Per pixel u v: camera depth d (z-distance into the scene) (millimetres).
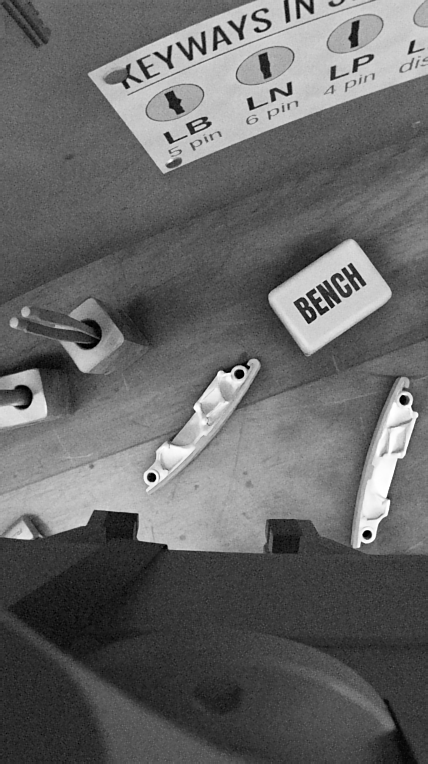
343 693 67
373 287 322
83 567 104
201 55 189
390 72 242
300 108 256
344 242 325
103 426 381
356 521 346
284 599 107
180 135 247
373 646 95
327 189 354
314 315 328
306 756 69
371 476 344
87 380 382
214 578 115
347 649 94
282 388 361
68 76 177
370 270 322
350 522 356
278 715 67
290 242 358
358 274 323
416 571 120
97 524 163
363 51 217
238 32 182
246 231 363
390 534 352
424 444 347
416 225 345
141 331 376
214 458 369
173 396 373
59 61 167
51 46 158
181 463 363
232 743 68
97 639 94
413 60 235
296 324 329
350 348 354
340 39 203
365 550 354
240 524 368
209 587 111
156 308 374
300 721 68
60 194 264
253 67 208
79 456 385
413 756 71
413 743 66
